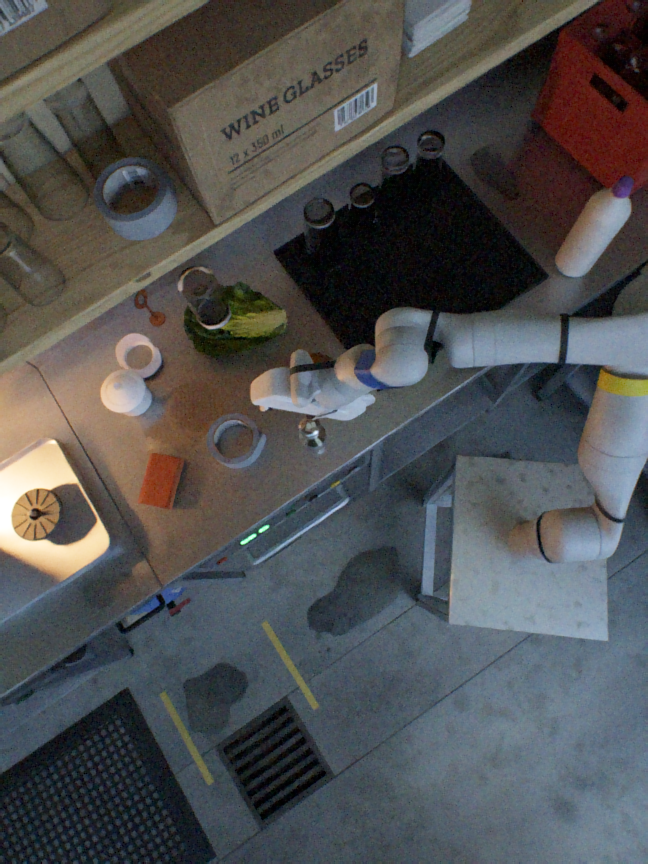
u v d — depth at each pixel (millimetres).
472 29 866
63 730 1914
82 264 818
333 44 670
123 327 1259
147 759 1866
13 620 1119
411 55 860
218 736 1872
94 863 1809
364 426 1161
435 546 1967
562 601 1189
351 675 1886
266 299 1202
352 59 707
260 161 759
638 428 745
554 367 2090
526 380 2086
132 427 1199
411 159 1307
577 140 1225
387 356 705
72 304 803
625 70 1168
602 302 1936
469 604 1202
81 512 1156
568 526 909
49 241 832
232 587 1986
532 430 2039
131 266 811
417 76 853
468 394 1965
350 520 2011
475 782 1782
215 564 1265
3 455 1206
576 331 646
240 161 737
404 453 1932
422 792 1786
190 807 1825
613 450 763
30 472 1185
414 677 1870
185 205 829
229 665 1924
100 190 793
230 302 1184
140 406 1162
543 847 1725
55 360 1252
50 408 1225
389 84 787
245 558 1473
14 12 459
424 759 1808
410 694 1858
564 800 1751
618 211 1004
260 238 1287
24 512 1125
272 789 1928
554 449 2017
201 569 1225
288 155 782
